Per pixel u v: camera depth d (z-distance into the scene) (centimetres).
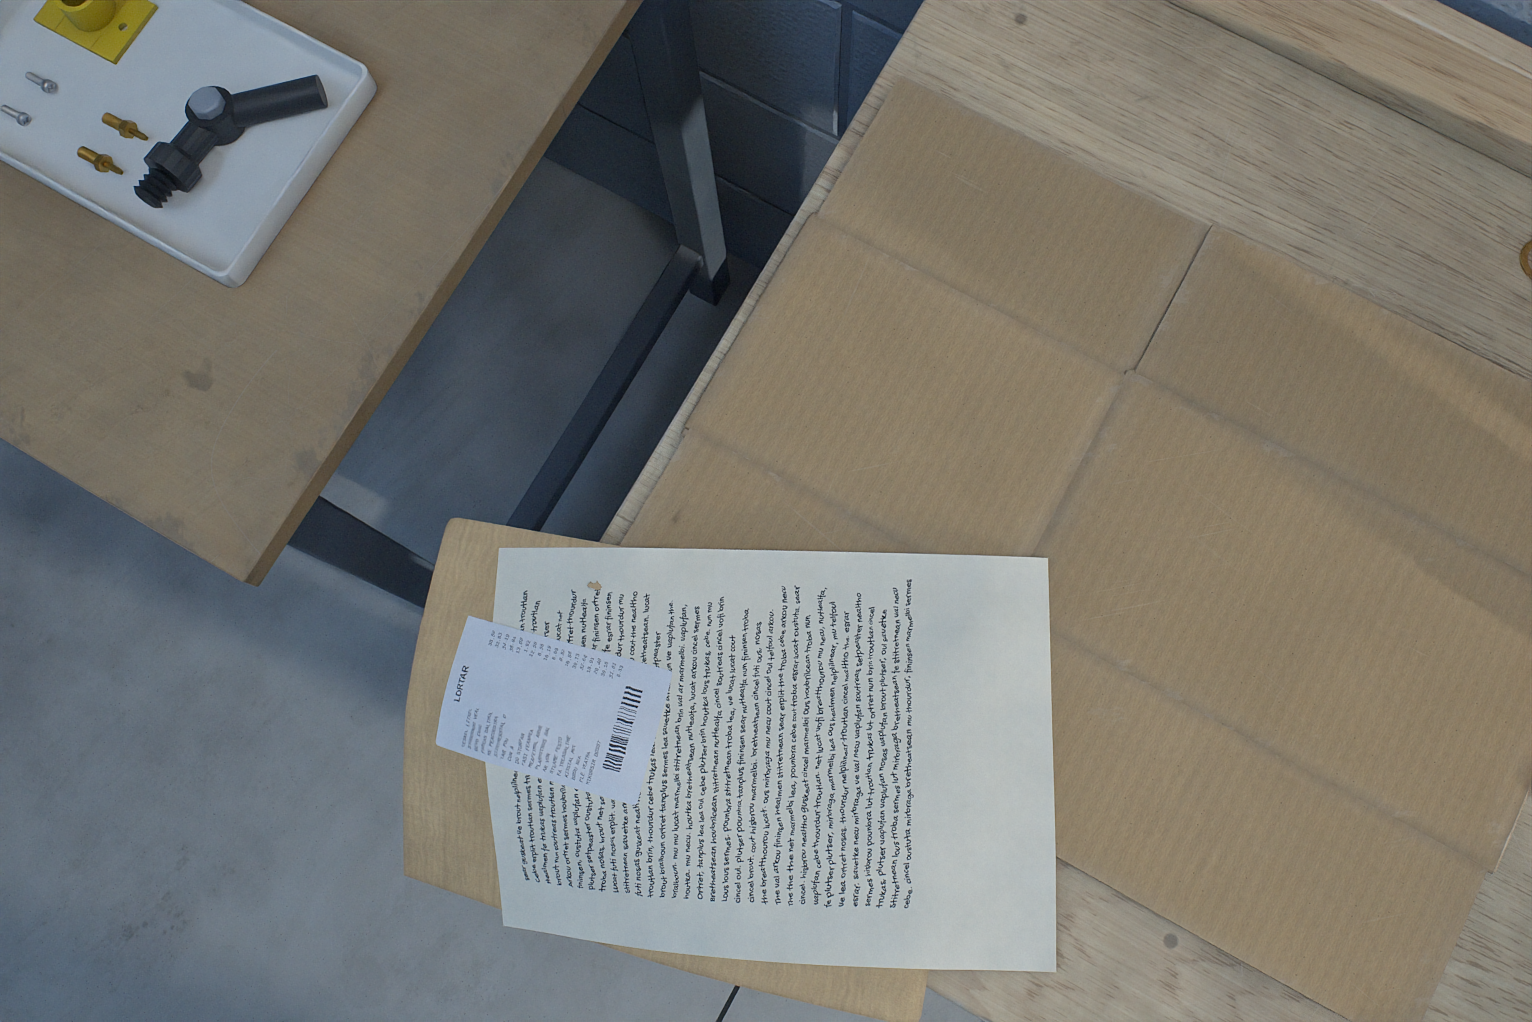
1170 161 78.4
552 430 168.3
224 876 155.9
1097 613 71.5
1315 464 73.3
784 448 73.8
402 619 162.8
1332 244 77.1
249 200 88.7
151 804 157.9
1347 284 76.5
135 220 88.5
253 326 87.1
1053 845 68.6
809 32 112.6
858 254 76.4
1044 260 76.2
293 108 88.6
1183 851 68.6
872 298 75.8
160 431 85.5
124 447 85.3
